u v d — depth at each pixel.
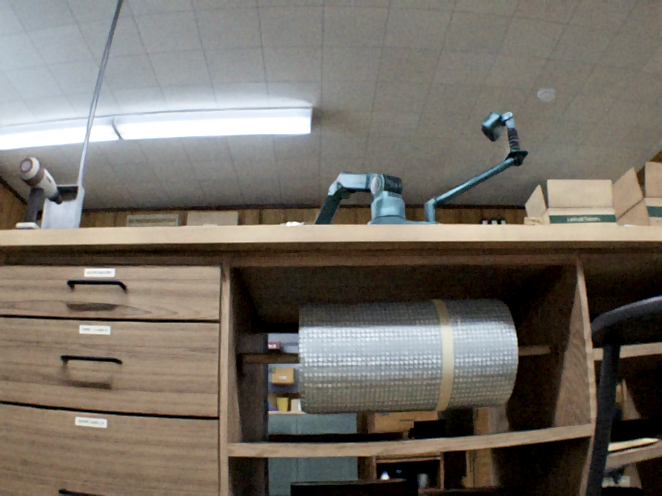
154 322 1.232
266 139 3.589
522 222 4.654
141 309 1.149
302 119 3.247
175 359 1.119
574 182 1.360
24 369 1.090
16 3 2.148
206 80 2.939
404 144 3.693
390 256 1.230
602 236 1.214
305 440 1.505
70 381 1.089
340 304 1.321
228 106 3.200
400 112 3.318
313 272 1.389
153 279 1.171
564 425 1.266
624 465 2.251
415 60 2.828
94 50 2.586
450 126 3.472
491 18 2.486
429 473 3.570
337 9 2.447
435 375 1.226
